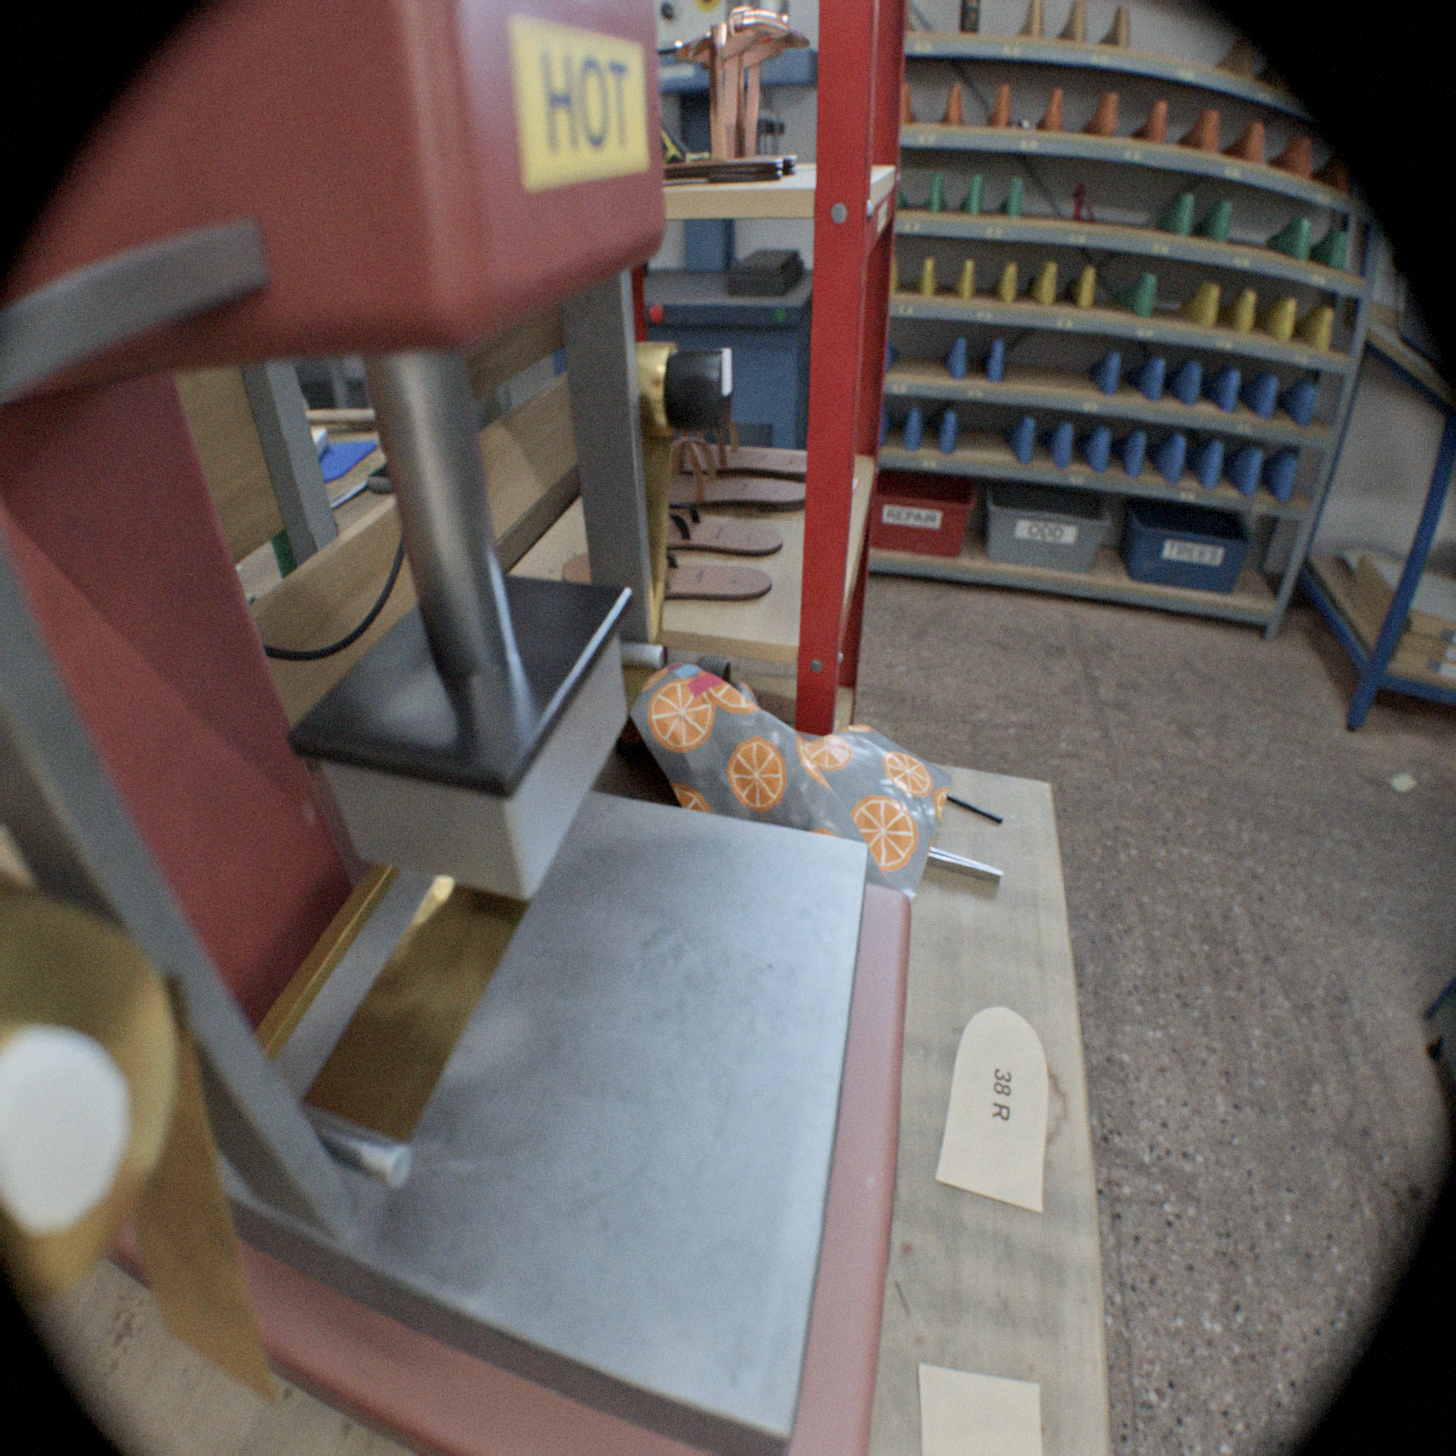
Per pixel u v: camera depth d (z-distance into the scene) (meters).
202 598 0.299
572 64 0.138
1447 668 1.767
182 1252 0.145
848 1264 0.292
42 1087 0.087
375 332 0.128
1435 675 1.789
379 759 0.204
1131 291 2.018
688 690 0.516
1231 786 1.811
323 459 1.094
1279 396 2.055
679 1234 0.256
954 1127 0.403
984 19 1.899
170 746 0.291
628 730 0.611
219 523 0.303
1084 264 2.166
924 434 2.476
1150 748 1.932
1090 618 2.428
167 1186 0.140
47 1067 0.088
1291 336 1.927
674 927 0.354
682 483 0.980
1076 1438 0.293
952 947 0.491
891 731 2.027
